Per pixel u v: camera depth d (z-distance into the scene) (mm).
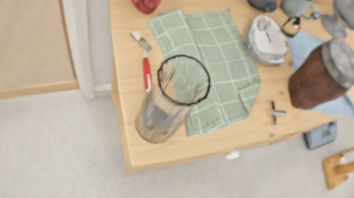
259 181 1354
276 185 1370
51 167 1105
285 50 604
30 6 1374
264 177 1370
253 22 631
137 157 463
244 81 581
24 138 1111
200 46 584
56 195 1062
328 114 621
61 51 1329
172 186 1232
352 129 1702
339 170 1426
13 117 1128
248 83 582
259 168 1382
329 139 1529
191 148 495
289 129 570
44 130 1158
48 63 1284
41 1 1407
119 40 539
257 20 630
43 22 1361
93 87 1166
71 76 1296
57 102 1227
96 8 690
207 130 504
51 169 1101
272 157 1427
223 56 591
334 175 1464
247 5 682
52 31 1356
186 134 503
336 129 1548
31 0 1391
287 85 615
